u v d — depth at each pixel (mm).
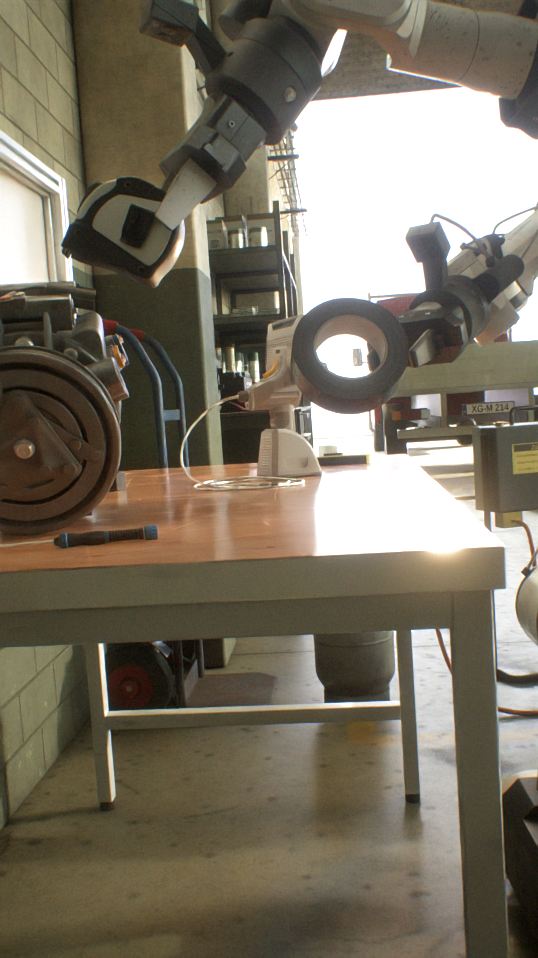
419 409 9117
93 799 2041
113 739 2412
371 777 2060
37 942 1496
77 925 1539
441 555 701
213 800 1995
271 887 1619
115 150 2883
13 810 1992
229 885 1635
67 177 2710
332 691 2510
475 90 865
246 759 2214
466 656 717
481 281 1123
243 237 5111
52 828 1910
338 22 798
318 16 795
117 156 2885
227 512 1043
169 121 2863
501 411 9067
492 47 826
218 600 720
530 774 1555
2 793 1937
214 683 2825
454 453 12946
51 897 1634
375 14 790
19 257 1719
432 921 1481
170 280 2907
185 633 735
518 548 4891
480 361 8998
